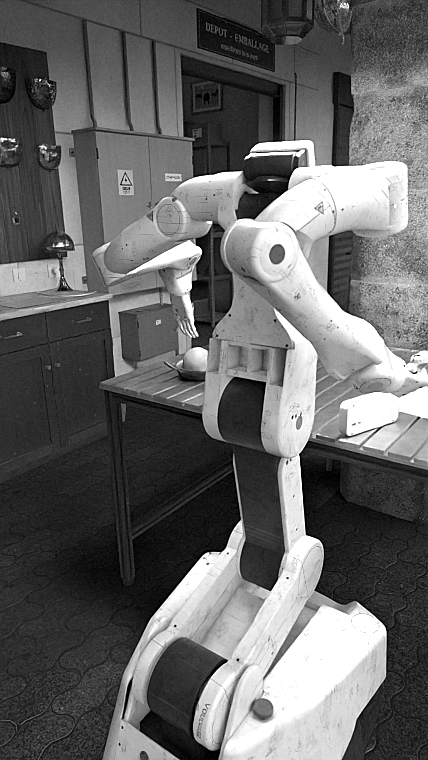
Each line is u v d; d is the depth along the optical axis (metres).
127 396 1.769
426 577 2.055
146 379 1.838
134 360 3.927
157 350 4.019
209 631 1.297
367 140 2.104
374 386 1.047
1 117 2.957
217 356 1.191
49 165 3.190
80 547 2.290
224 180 1.106
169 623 1.242
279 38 2.964
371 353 0.964
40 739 1.465
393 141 2.048
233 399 1.141
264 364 1.160
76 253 3.525
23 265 3.237
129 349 3.929
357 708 1.232
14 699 1.588
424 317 2.153
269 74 4.861
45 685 1.631
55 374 2.940
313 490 2.696
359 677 1.231
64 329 2.938
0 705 1.570
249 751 1.035
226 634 1.282
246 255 0.793
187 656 1.121
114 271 1.361
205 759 1.135
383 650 1.303
